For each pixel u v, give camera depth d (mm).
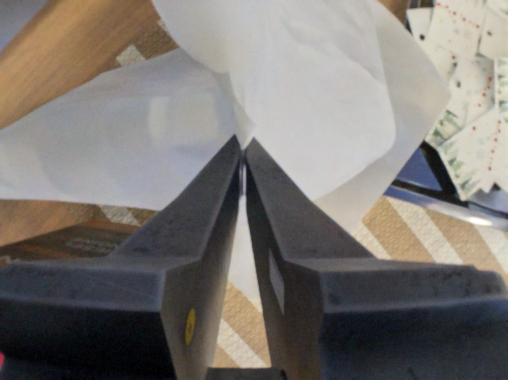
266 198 92
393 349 51
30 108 383
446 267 54
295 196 93
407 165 363
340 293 51
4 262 200
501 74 328
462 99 344
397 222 368
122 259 69
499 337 51
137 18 376
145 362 57
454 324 53
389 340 52
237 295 376
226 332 378
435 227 366
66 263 57
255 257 110
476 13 341
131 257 74
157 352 55
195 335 75
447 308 50
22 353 57
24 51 382
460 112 344
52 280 51
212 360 98
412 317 51
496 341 51
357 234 370
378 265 60
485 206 361
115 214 378
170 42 370
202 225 83
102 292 50
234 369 61
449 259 367
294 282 68
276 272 81
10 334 54
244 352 378
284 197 93
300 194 94
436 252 367
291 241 79
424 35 344
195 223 84
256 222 103
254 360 378
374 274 53
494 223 345
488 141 344
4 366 57
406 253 368
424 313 50
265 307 101
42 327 52
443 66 348
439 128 344
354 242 79
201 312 79
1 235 390
